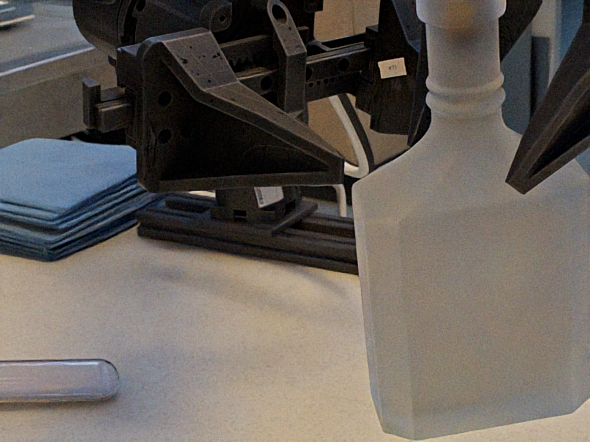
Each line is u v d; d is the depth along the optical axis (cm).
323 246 95.8
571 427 72.8
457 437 72.4
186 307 91.0
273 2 52.7
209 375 80.9
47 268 99.2
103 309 91.4
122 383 80.4
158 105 48.8
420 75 46.8
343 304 90.3
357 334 85.6
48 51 129.8
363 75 56.4
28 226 101.9
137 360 83.4
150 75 48.0
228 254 100.3
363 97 56.7
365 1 318.5
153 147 49.4
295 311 89.6
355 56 55.2
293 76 52.7
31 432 75.1
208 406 77.1
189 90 47.9
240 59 52.4
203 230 101.2
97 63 131.7
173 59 47.7
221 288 94.0
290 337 85.6
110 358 83.8
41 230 101.1
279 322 88.0
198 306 91.1
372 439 72.6
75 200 101.3
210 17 51.6
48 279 97.1
